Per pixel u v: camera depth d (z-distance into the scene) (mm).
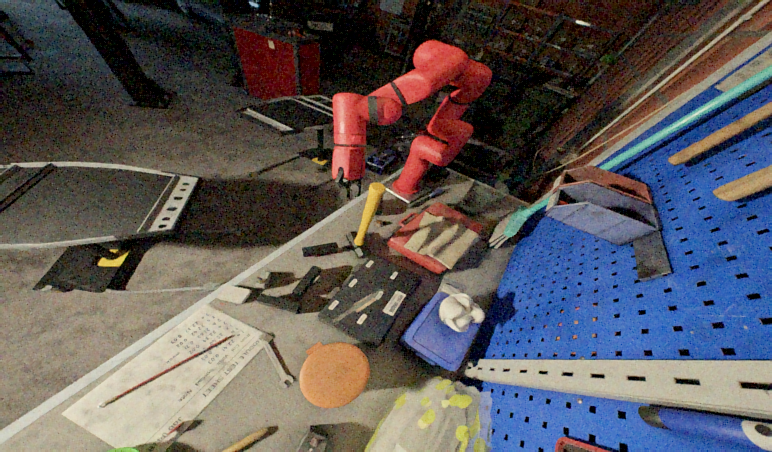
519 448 354
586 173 591
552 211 493
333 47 4295
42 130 2009
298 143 2661
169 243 1564
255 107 1677
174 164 2055
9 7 3533
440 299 656
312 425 506
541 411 368
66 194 922
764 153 375
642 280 384
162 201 988
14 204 853
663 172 550
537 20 4640
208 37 4424
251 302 649
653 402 261
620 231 457
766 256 277
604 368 325
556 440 320
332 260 790
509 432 387
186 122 2500
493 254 963
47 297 1232
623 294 400
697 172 462
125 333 1197
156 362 524
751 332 242
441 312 572
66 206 889
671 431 238
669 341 295
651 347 307
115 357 516
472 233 932
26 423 430
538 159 2557
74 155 1898
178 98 2785
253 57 2452
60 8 3871
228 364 547
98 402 466
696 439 221
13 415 948
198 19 5060
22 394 990
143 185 1025
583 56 4505
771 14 758
